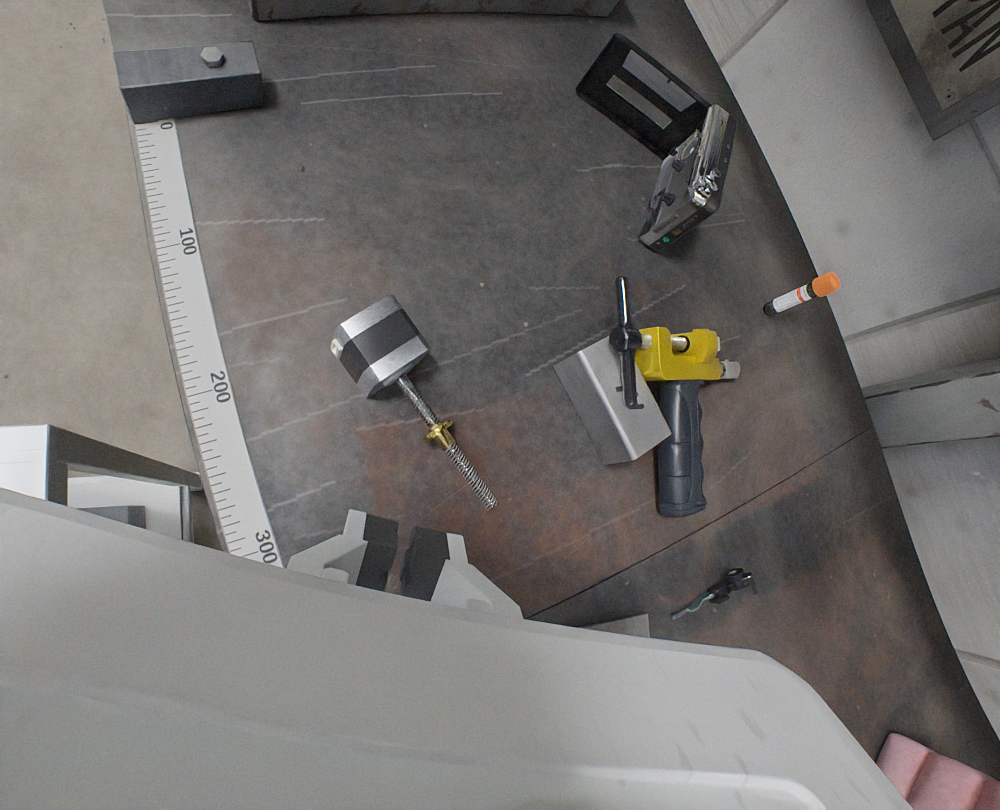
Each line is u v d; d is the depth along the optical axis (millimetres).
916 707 436
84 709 60
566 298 399
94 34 1187
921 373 518
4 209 1043
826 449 462
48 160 1093
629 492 382
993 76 392
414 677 83
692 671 105
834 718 101
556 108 441
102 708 61
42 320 1026
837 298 590
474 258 382
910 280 506
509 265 390
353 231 357
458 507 340
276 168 349
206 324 313
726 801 77
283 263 337
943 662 459
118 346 1069
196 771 58
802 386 467
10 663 60
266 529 300
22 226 1048
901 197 492
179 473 813
